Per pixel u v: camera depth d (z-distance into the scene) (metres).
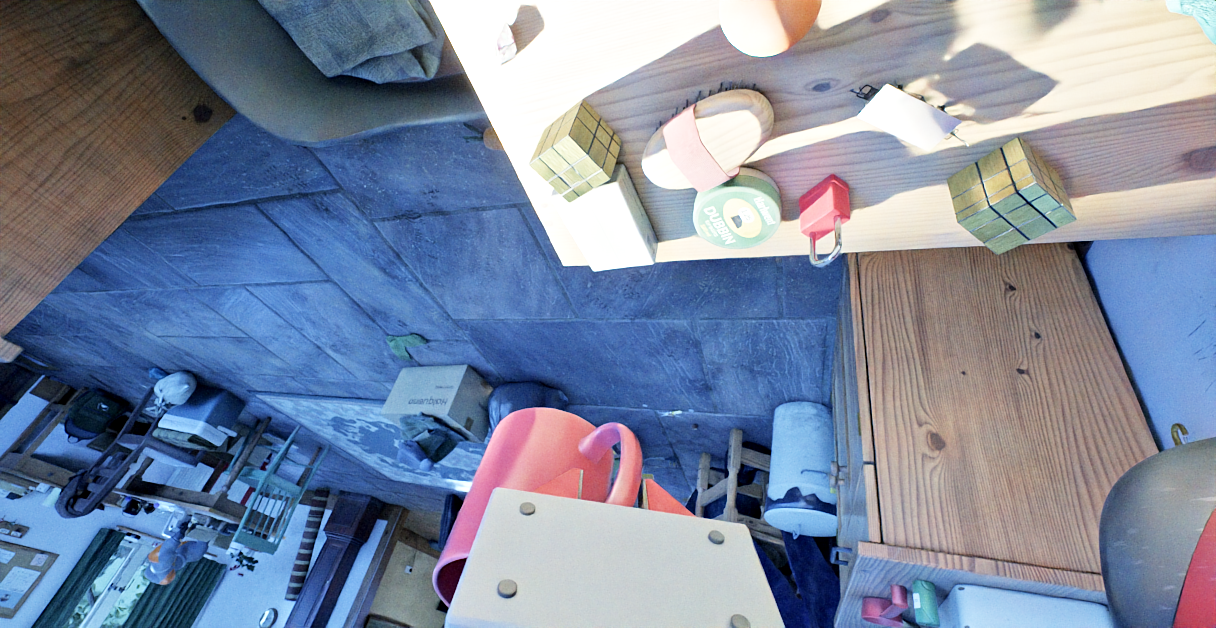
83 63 0.956
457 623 0.146
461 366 2.465
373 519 5.796
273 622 5.477
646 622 0.153
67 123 0.935
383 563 5.593
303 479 4.300
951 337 0.966
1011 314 0.957
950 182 0.454
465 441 2.463
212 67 1.062
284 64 1.170
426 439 2.384
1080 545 0.729
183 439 3.510
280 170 1.626
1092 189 0.439
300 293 2.264
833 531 1.840
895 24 0.373
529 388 2.334
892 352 0.984
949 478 0.829
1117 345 0.910
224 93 1.083
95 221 0.971
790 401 2.064
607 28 0.422
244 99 1.111
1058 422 0.829
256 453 4.460
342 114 1.204
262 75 1.137
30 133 0.889
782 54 0.407
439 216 1.636
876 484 0.876
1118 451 0.781
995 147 0.429
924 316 1.007
